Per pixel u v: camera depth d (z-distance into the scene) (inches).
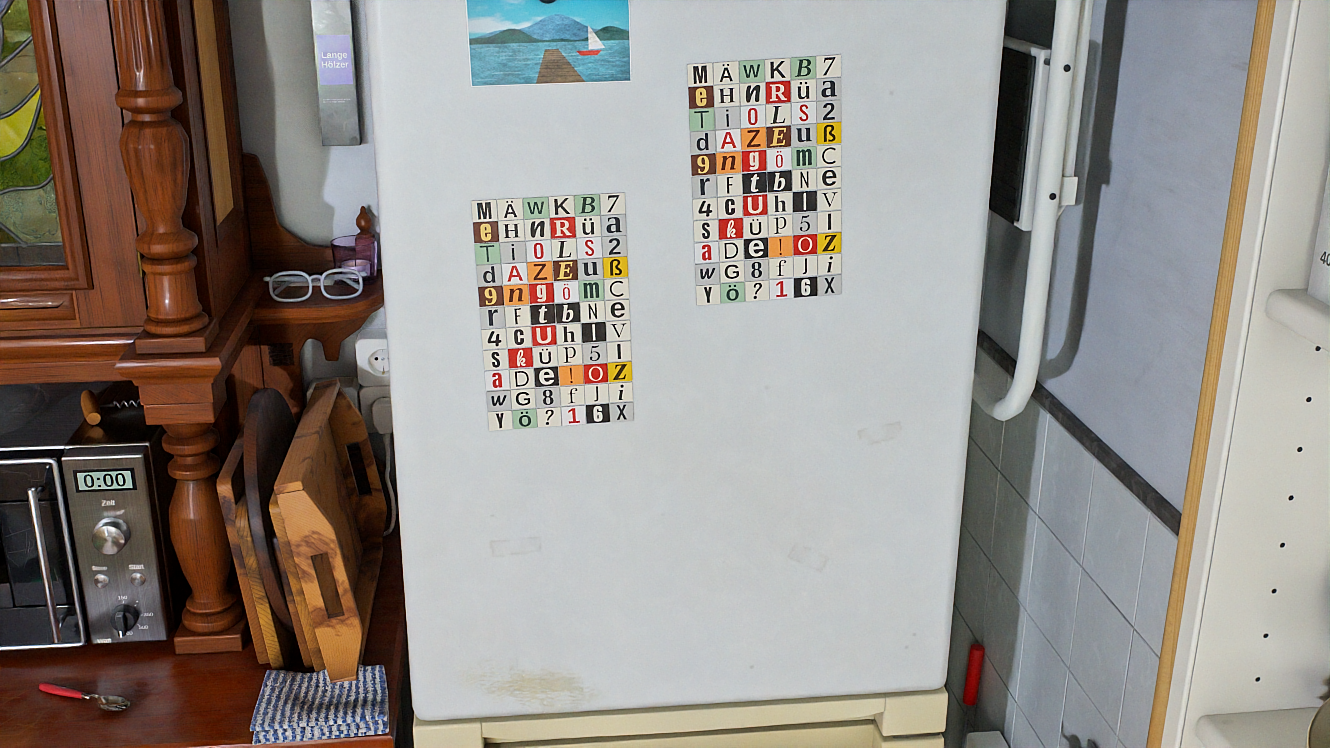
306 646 64.74
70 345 63.46
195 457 63.98
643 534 55.34
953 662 88.64
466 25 47.69
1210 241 54.69
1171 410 58.47
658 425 53.76
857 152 50.90
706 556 56.02
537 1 47.67
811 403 54.21
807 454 54.96
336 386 72.12
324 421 67.26
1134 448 62.14
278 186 74.44
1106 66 63.64
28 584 64.75
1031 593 74.57
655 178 50.35
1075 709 69.08
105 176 61.70
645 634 56.96
